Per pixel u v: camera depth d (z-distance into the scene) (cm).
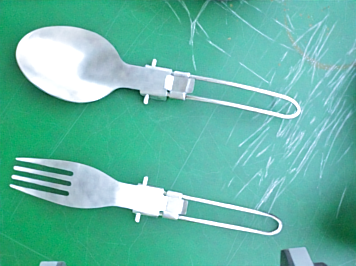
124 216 29.3
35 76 28.7
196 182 29.9
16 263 28.4
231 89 30.9
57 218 28.9
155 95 29.5
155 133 30.1
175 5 31.4
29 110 29.7
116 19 30.9
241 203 29.9
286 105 31.0
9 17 30.4
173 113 30.4
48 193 28.1
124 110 30.2
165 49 30.9
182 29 31.2
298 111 29.9
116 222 29.2
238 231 29.7
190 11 31.4
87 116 29.9
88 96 29.4
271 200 30.1
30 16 30.5
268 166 30.4
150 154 29.9
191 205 29.7
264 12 31.8
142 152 29.9
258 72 31.2
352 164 30.9
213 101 29.3
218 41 31.3
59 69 29.8
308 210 30.2
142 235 29.2
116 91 30.3
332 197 30.5
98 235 29.0
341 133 31.1
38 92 29.9
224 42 31.3
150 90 29.5
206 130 30.4
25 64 28.5
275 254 29.7
